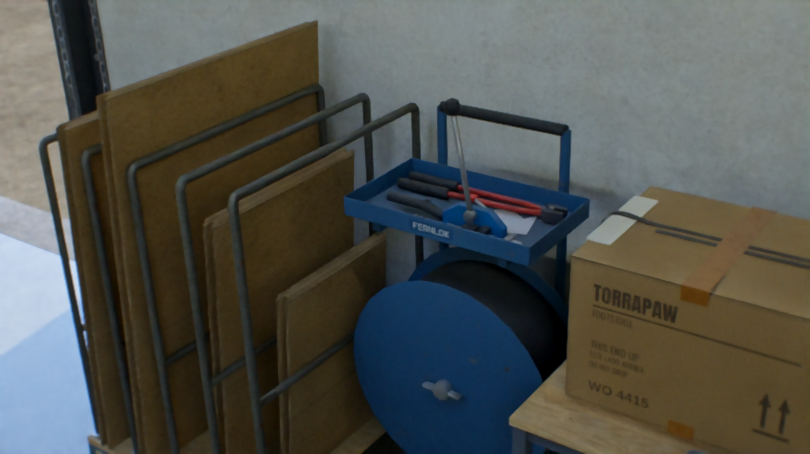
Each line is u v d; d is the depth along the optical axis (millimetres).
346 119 2804
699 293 1698
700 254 1807
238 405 2556
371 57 2670
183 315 2579
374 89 2705
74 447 2863
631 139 2319
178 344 2596
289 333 2369
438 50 2538
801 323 1614
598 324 1844
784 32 2033
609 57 2275
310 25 2659
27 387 3138
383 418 2542
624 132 2323
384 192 2387
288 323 2353
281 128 2683
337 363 2587
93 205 2394
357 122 2784
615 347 1841
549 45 2351
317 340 2477
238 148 2565
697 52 2153
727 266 1762
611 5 2226
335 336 2539
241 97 2519
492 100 2500
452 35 2497
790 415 1686
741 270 1753
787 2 2008
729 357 1713
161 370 2487
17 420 2986
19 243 4045
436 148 2658
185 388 2671
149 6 3099
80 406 3038
